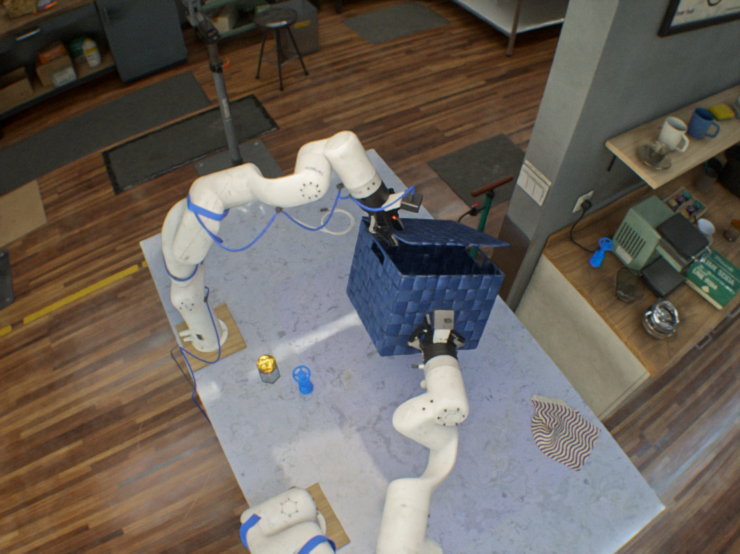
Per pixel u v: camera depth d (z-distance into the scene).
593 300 1.740
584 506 1.375
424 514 0.889
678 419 2.395
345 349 1.667
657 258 1.789
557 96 1.354
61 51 3.683
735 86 1.767
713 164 2.165
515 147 3.530
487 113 3.755
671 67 1.382
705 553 1.998
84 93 3.978
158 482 2.223
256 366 1.631
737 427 2.351
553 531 1.338
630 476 1.419
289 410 1.549
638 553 2.028
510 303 2.142
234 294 1.786
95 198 3.246
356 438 1.499
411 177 3.343
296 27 3.950
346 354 1.657
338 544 1.315
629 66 1.258
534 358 1.652
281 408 1.552
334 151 1.025
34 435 2.315
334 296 1.782
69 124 3.726
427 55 4.215
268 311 1.748
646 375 1.639
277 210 1.081
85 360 2.569
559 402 1.552
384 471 1.443
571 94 1.304
